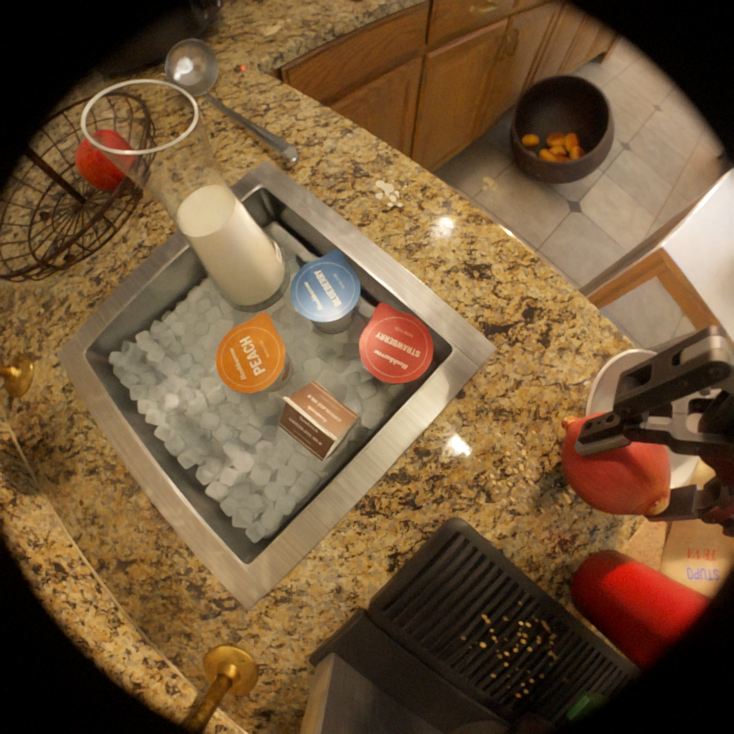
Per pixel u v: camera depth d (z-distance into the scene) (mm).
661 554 273
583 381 319
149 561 272
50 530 257
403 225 356
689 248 447
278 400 369
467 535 267
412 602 254
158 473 290
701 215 466
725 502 125
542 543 283
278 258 348
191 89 407
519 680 239
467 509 290
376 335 303
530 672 236
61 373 313
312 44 469
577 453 193
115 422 300
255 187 364
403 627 249
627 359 275
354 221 356
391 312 309
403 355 299
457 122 1117
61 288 337
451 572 265
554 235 1405
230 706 240
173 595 266
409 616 255
